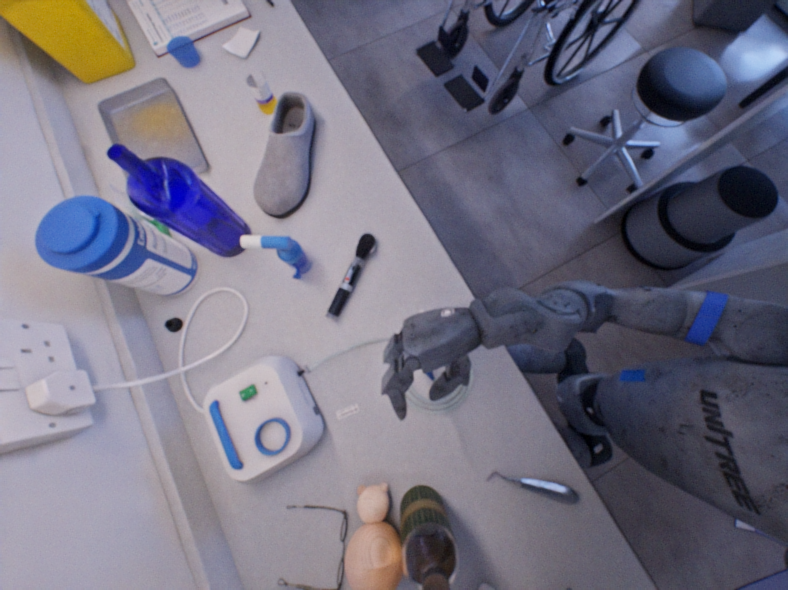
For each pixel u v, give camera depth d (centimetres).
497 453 49.3
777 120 171.9
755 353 32.5
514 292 31.2
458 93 154.8
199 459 48.9
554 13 127.5
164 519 40.8
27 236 42.8
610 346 142.5
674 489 128.9
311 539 46.4
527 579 45.4
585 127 170.2
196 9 68.5
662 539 124.6
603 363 140.7
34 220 45.2
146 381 42.5
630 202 148.5
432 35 184.9
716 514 126.8
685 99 114.7
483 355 52.8
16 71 57.7
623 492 128.5
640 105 173.8
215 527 45.5
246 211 58.9
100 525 33.6
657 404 42.4
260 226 58.2
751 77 178.7
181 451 46.7
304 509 47.3
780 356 31.6
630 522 126.0
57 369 34.6
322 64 67.1
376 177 60.7
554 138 168.5
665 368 42.7
